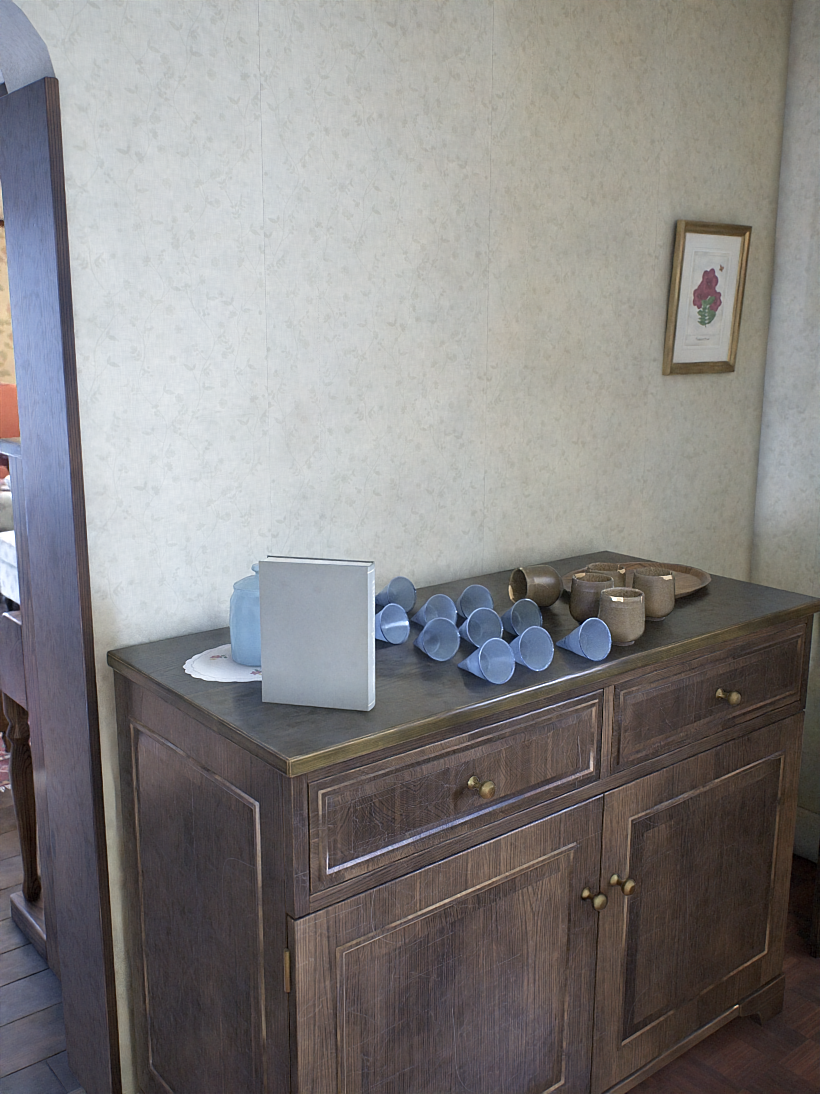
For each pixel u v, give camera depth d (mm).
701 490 2735
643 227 2424
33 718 2264
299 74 1810
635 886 1780
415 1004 1542
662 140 2415
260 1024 1487
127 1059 1929
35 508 1813
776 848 2132
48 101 1550
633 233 2407
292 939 1389
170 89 1673
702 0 2419
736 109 2562
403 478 2105
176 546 1815
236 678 1599
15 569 4965
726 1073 2082
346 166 1900
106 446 1706
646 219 2426
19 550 2191
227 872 1506
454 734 1504
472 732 1527
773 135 2672
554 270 2270
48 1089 2035
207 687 1564
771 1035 2192
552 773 1649
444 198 2051
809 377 2728
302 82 1816
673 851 1899
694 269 2534
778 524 2855
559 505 2405
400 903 1494
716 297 2612
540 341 2279
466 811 1542
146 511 1769
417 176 2002
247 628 1635
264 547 1928
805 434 2758
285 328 1877
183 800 1592
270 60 1772
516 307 2218
